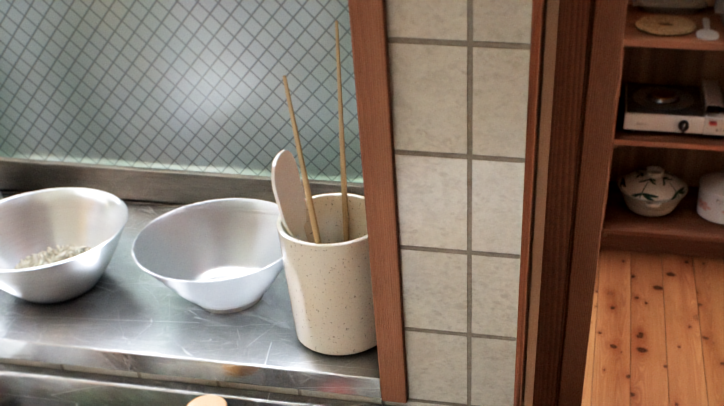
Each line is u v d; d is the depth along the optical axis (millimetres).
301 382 943
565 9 786
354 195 941
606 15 783
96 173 1228
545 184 1146
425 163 754
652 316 2614
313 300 901
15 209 1086
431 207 781
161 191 1229
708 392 2323
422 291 842
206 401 929
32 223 1097
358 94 716
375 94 713
